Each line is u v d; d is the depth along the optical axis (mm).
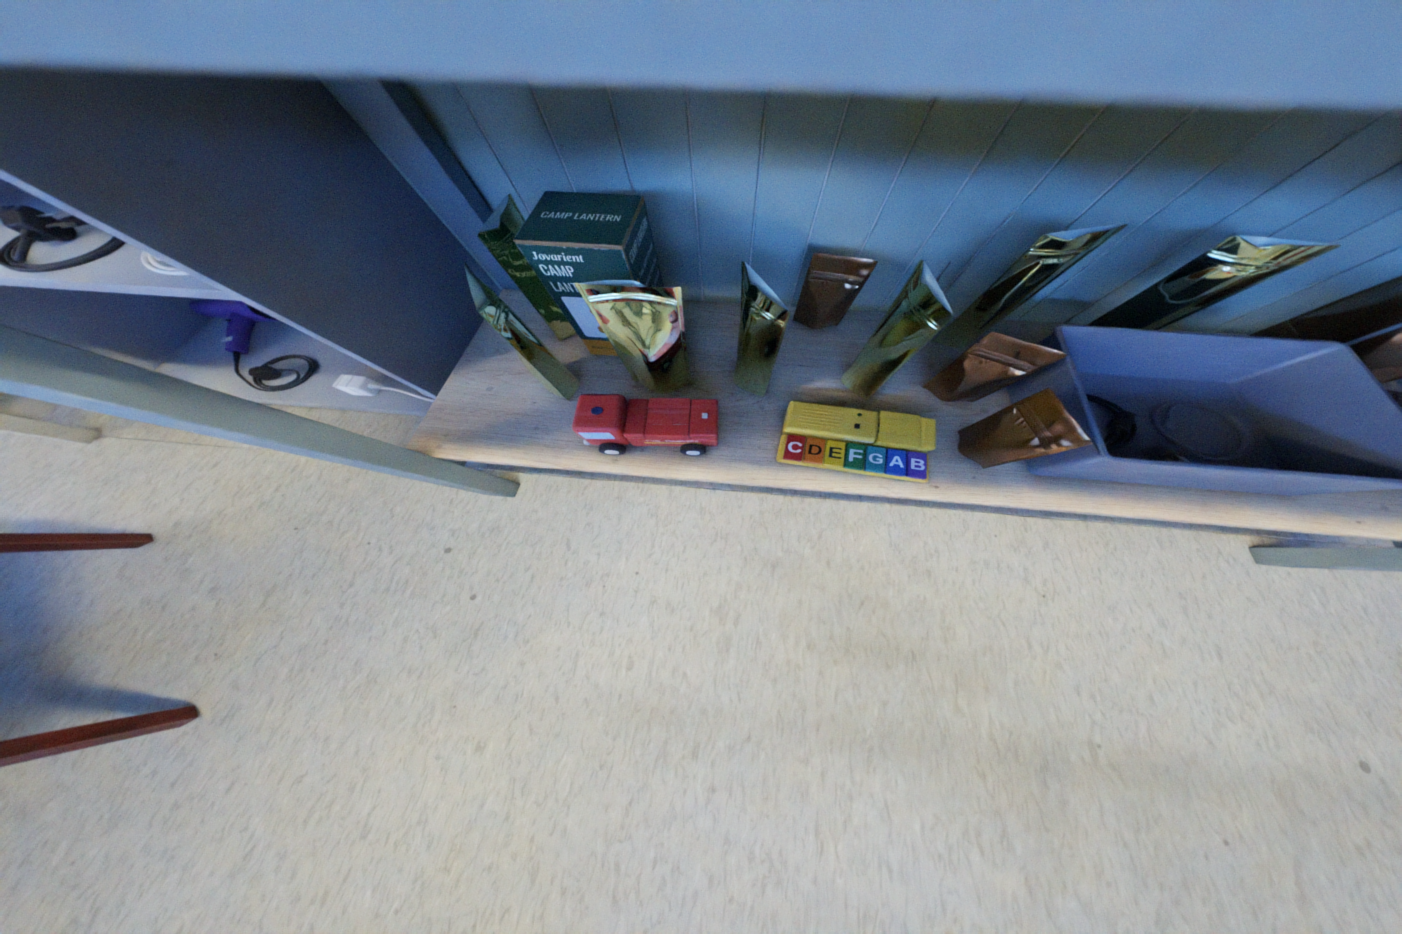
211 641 642
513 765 561
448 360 677
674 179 512
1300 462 512
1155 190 468
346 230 483
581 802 541
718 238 604
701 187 520
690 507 749
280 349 856
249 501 761
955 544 712
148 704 600
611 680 611
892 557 701
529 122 457
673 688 606
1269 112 382
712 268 671
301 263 441
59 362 236
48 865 514
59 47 53
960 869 507
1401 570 556
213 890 502
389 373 573
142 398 270
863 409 545
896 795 543
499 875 507
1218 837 520
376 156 506
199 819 535
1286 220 490
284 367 831
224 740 577
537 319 680
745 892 498
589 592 675
